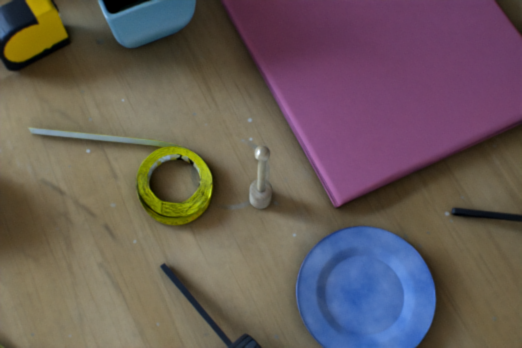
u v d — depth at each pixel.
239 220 0.630
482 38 0.685
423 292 0.598
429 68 0.672
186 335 0.592
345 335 0.586
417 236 0.626
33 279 0.608
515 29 0.689
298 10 0.695
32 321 0.595
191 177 0.645
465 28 0.689
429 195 0.640
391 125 0.650
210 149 0.655
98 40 0.697
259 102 0.674
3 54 0.650
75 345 0.588
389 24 0.690
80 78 0.681
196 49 0.694
